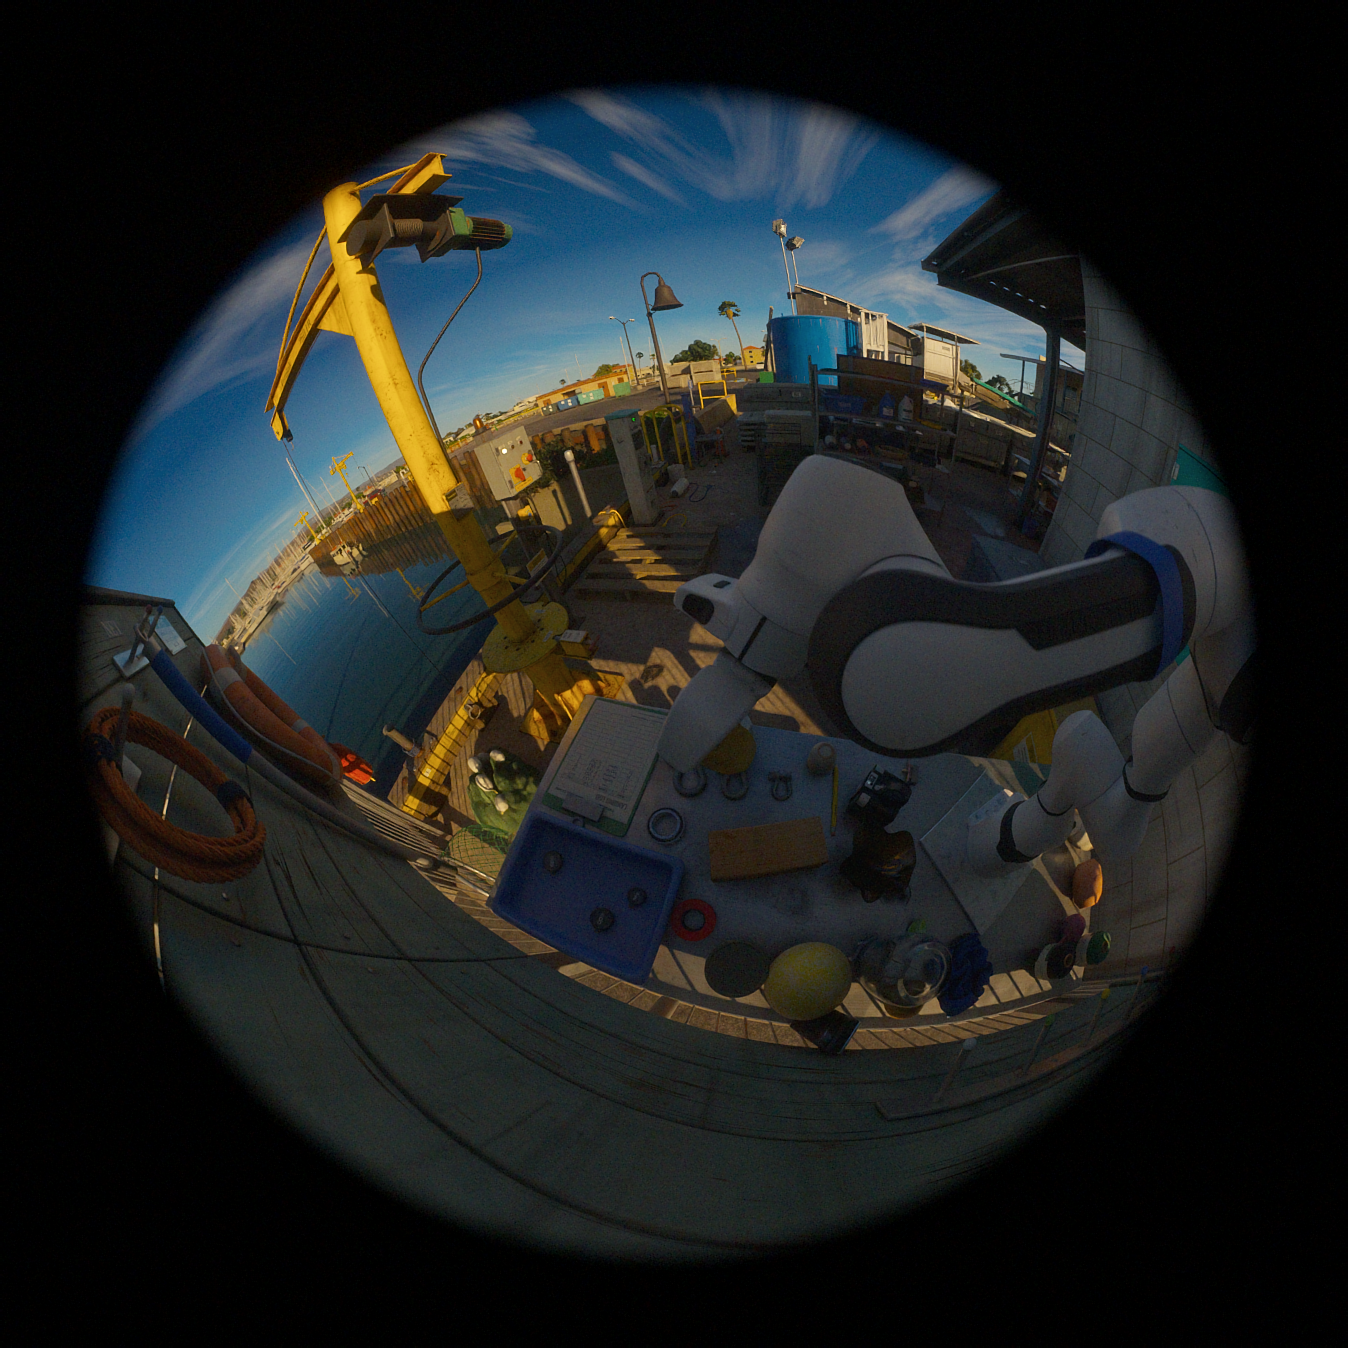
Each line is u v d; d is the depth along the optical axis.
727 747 0.362
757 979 0.376
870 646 0.125
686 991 0.434
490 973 0.307
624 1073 0.178
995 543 1.180
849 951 0.419
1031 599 0.080
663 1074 0.190
